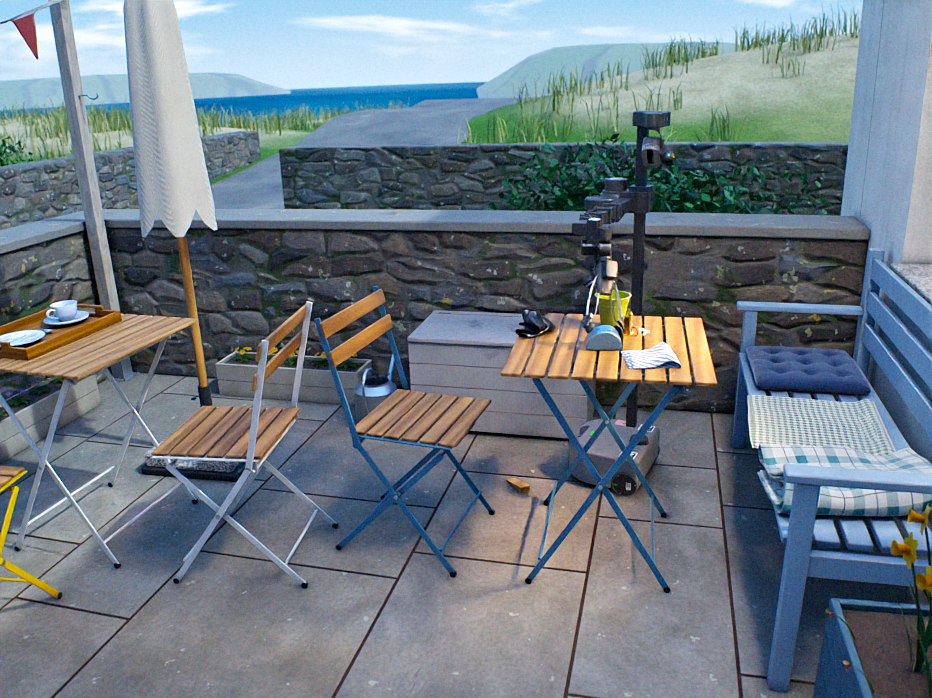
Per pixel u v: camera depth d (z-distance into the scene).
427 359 3.434
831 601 1.733
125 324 2.754
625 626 2.241
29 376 3.778
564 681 2.041
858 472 1.760
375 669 2.107
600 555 2.586
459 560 2.587
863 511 1.920
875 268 2.864
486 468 3.199
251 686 2.054
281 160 7.181
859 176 3.428
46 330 2.657
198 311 4.181
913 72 2.692
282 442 3.491
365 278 3.869
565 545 2.649
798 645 2.130
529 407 3.387
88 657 2.169
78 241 4.062
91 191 3.984
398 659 2.142
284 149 7.140
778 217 3.500
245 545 2.706
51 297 3.896
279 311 4.054
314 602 2.394
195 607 2.381
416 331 3.485
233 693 2.030
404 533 2.754
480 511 2.879
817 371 2.778
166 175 2.860
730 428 3.477
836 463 2.111
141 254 4.154
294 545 2.699
